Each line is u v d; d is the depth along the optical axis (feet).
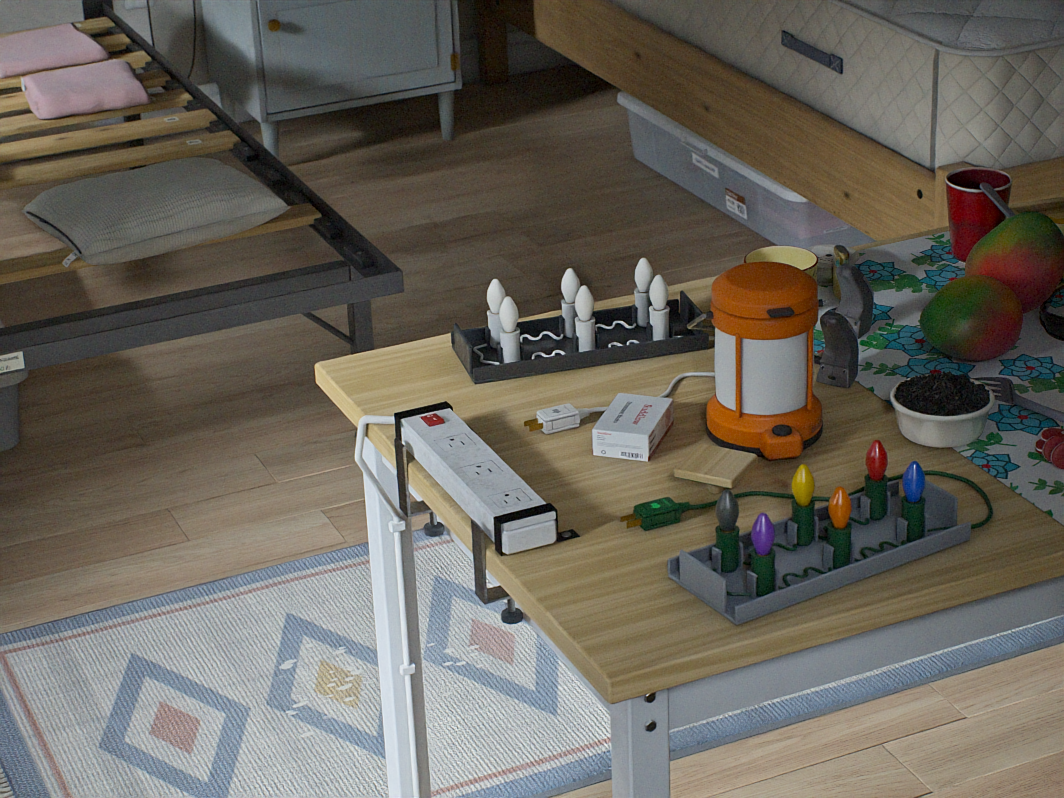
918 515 6.999
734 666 6.622
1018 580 6.963
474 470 7.397
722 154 16.108
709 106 15.855
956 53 13.208
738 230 16.170
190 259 16.087
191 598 11.784
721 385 7.660
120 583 11.988
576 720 10.634
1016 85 13.284
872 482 7.123
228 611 11.648
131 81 15.468
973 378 7.963
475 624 11.443
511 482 7.312
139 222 12.729
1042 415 7.834
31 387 14.252
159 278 15.786
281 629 11.471
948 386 7.668
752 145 15.402
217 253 16.169
